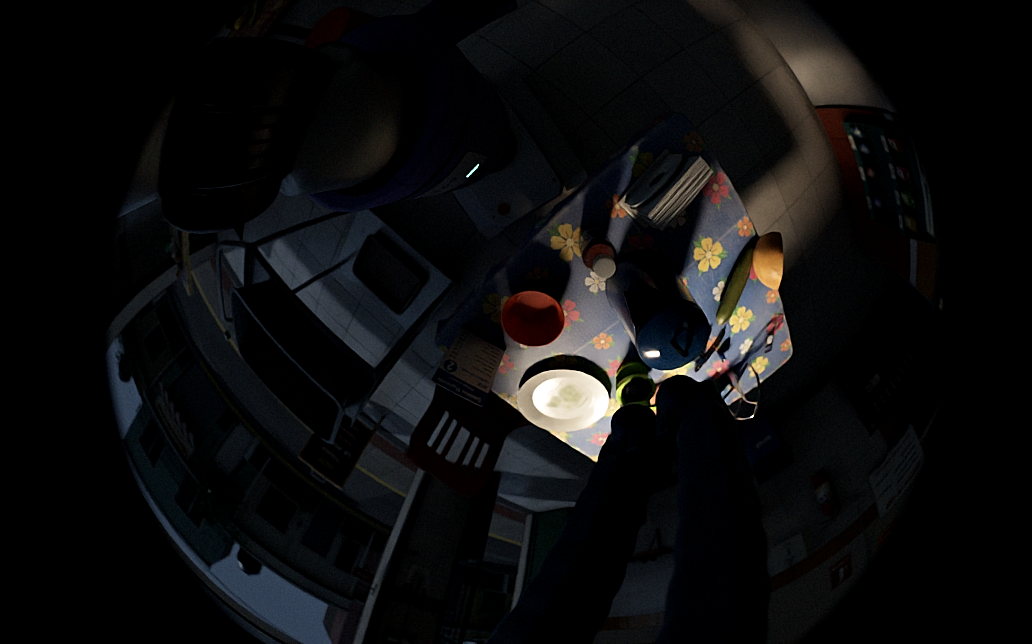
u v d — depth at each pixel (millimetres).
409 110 202
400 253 1135
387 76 152
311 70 73
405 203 1158
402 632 831
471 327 557
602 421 657
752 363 513
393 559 1340
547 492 2416
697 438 92
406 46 167
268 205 132
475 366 507
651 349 312
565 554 81
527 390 609
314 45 373
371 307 1499
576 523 98
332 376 559
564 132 931
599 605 58
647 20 553
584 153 967
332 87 116
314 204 1183
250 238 1343
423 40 164
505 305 463
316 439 1581
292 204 1185
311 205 1186
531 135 773
